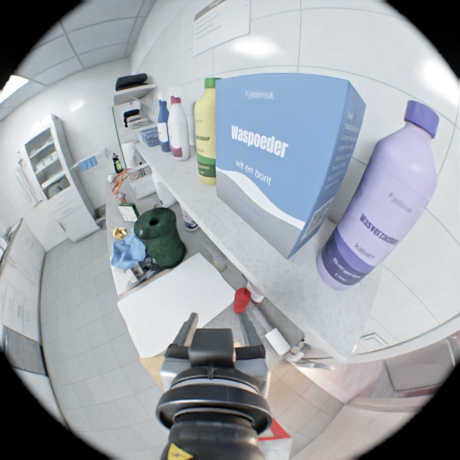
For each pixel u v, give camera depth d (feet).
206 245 2.337
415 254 0.462
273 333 1.472
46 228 4.348
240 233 0.838
